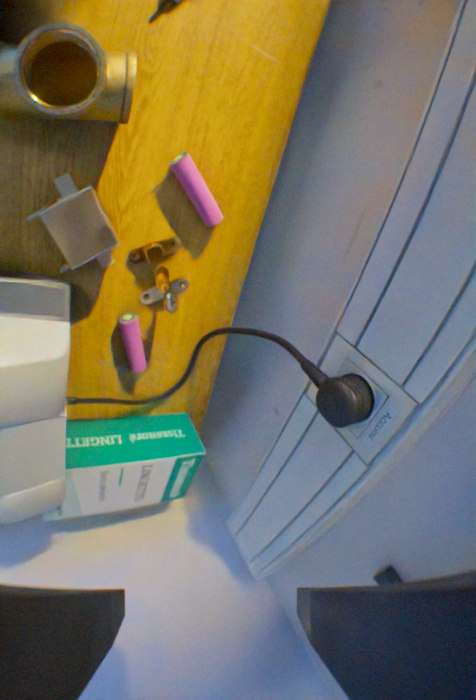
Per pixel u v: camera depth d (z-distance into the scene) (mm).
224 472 523
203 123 202
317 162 280
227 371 489
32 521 382
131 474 323
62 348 149
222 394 510
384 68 189
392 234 172
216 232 271
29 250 201
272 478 308
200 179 217
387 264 178
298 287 327
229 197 254
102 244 203
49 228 177
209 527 474
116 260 243
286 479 287
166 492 388
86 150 178
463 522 172
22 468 165
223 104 197
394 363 180
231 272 307
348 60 218
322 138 268
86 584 337
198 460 369
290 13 161
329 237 280
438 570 184
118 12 124
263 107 210
